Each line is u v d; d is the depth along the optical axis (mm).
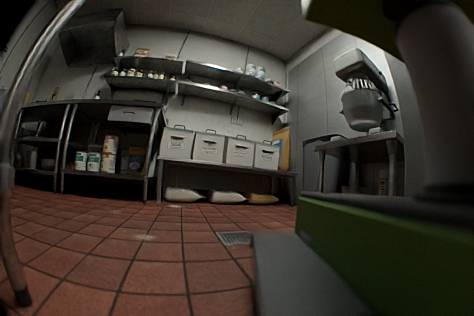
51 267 120
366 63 830
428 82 101
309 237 243
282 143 2080
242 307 259
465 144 69
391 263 84
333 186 1366
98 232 414
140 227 610
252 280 370
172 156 1390
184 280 319
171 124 1831
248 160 1764
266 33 1975
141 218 751
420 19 67
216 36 2010
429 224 63
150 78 1412
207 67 1765
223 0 1271
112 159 1087
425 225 65
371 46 1136
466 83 52
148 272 306
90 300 130
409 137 526
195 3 1246
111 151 1066
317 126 1940
